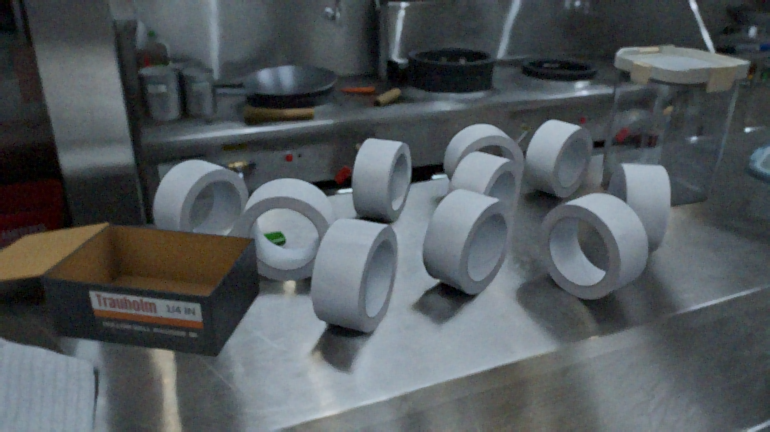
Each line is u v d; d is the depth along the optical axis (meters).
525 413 0.617
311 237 0.797
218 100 2.755
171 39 2.808
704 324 0.681
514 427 0.619
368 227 0.588
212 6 2.820
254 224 0.698
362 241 0.570
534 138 0.895
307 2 2.982
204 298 0.548
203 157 2.228
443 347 0.593
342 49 3.147
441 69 2.719
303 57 3.084
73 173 1.416
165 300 0.556
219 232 0.769
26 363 0.512
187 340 0.572
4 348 0.522
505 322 0.632
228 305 0.592
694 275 0.721
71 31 1.299
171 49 2.825
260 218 0.846
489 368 0.567
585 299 0.672
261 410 0.514
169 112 2.477
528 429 0.630
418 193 0.931
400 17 3.032
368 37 3.176
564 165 0.954
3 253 0.659
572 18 3.624
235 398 0.526
